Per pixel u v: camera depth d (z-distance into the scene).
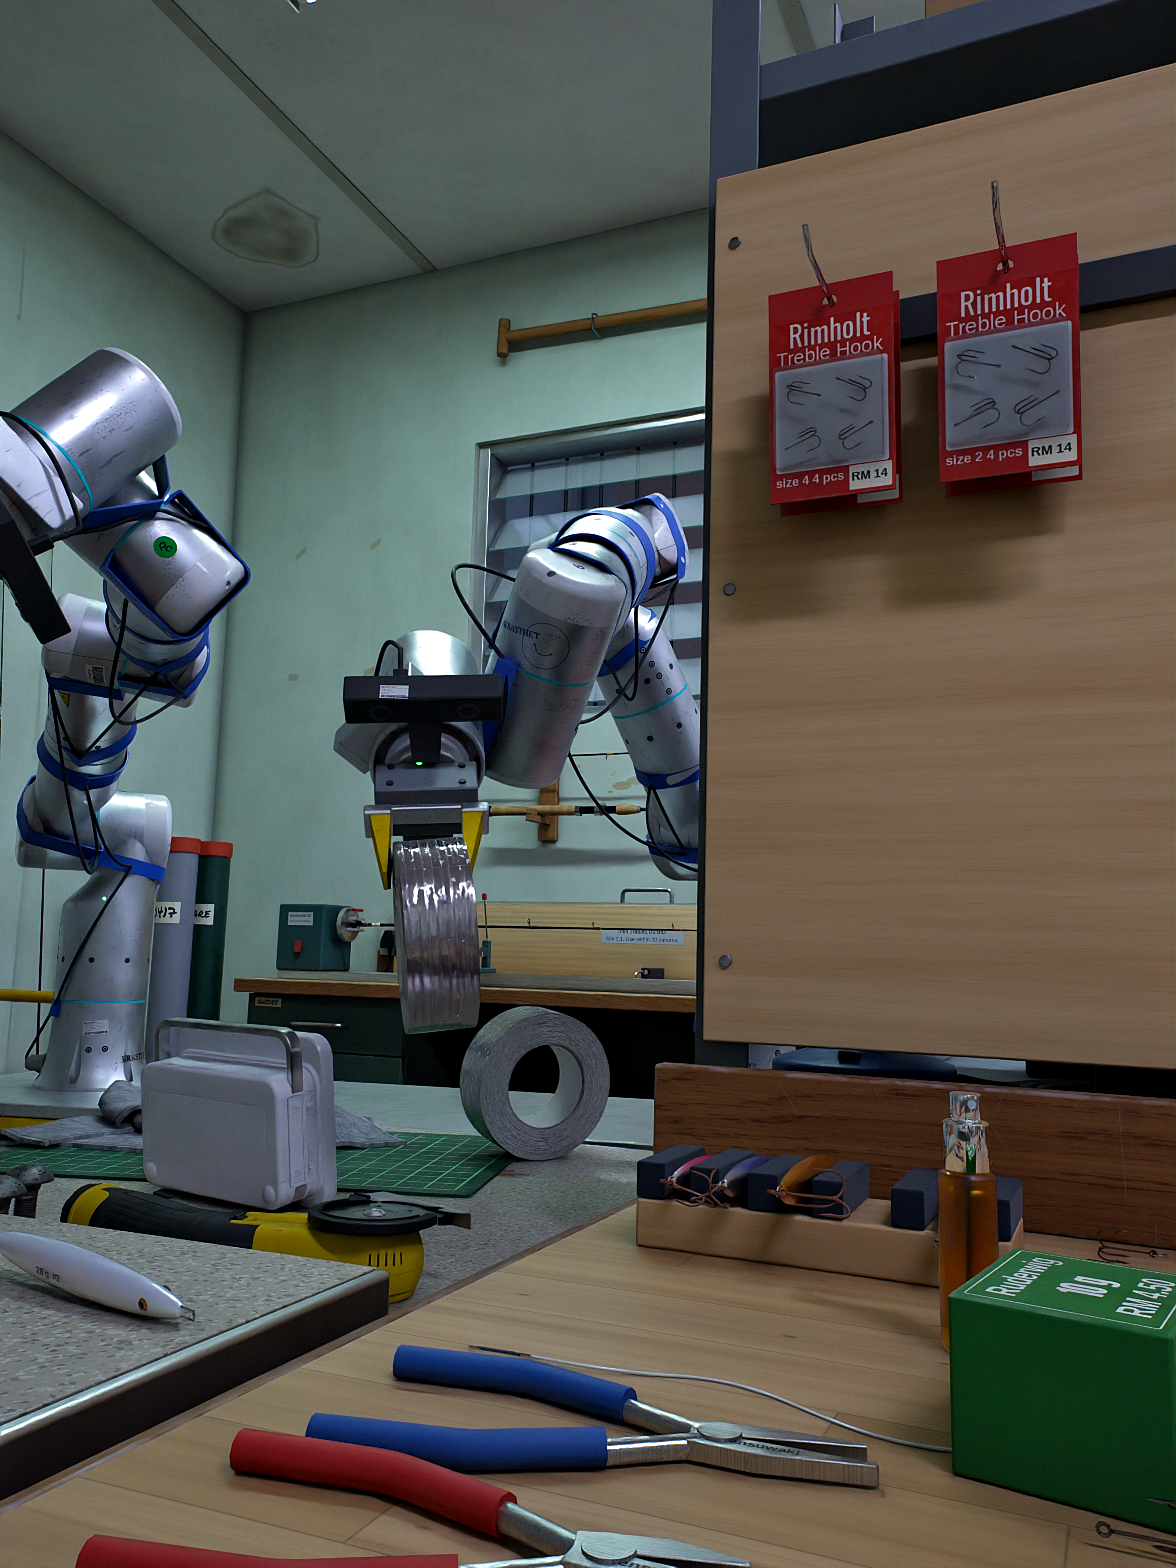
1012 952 0.702
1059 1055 0.685
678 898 3.054
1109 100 0.746
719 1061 0.778
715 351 0.829
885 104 0.863
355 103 2.931
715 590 0.806
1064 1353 0.319
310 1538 0.285
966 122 0.780
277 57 2.793
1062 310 0.693
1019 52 0.814
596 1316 0.459
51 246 3.206
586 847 3.175
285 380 3.800
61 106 2.985
